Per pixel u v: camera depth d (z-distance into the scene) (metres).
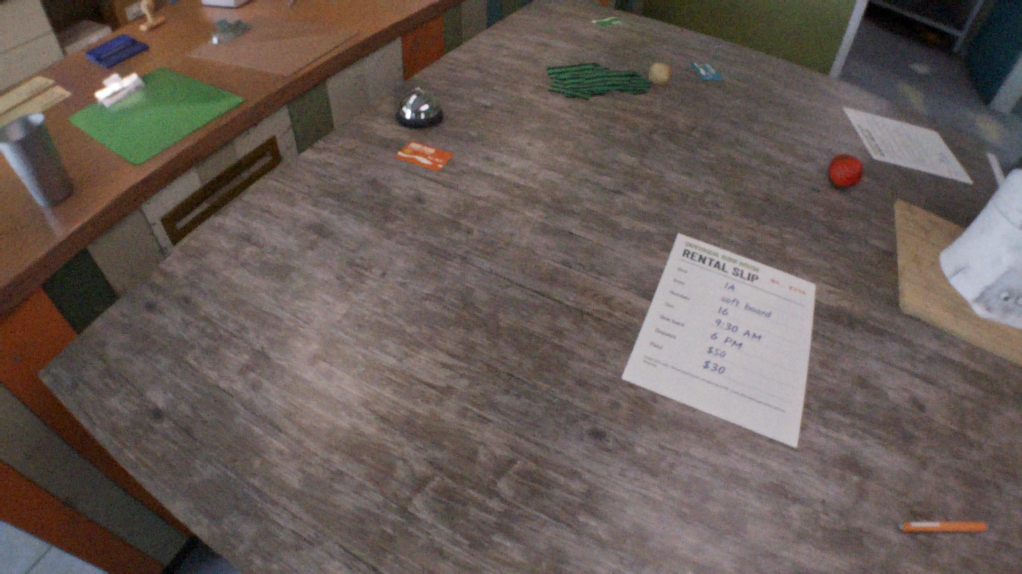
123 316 0.634
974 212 0.889
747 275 0.732
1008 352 0.629
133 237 0.780
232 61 0.985
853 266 0.758
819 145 0.995
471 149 0.908
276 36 1.067
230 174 0.920
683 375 0.615
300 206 0.792
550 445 0.552
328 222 0.770
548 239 0.764
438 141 0.921
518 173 0.866
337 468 0.522
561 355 0.630
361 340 0.632
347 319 0.652
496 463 0.536
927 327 0.679
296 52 1.008
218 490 0.494
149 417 0.541
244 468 0.513
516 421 0.570
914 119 1.138
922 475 0.523
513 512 0.502
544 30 1.284
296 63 0.973
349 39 1.057
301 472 0.516
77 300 0.715
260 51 1.015
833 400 0.596
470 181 0.847
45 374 0.562
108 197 0.695
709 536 0.487
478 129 0.952
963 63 4.013
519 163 0.885
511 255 0.739
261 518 0.480
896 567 0.453
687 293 0.704
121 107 0.869
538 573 0.462
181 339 0.616
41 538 0.752
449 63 1.132
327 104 1.085
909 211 0.840
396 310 0.665
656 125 0.994
